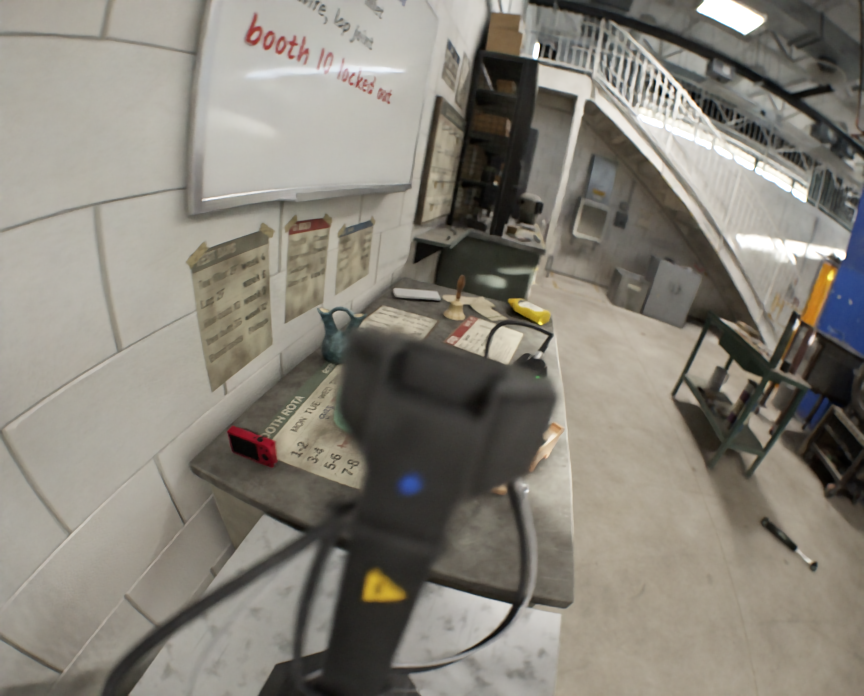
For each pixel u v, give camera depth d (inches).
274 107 20.20
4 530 8.27
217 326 23.15
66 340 11.83
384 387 5.51
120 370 15.62
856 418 61.53
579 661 35.68
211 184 17.95
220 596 4.47
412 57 37.33
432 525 5.50
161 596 20.33
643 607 42.78
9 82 4.78
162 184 14.89
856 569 39.30
